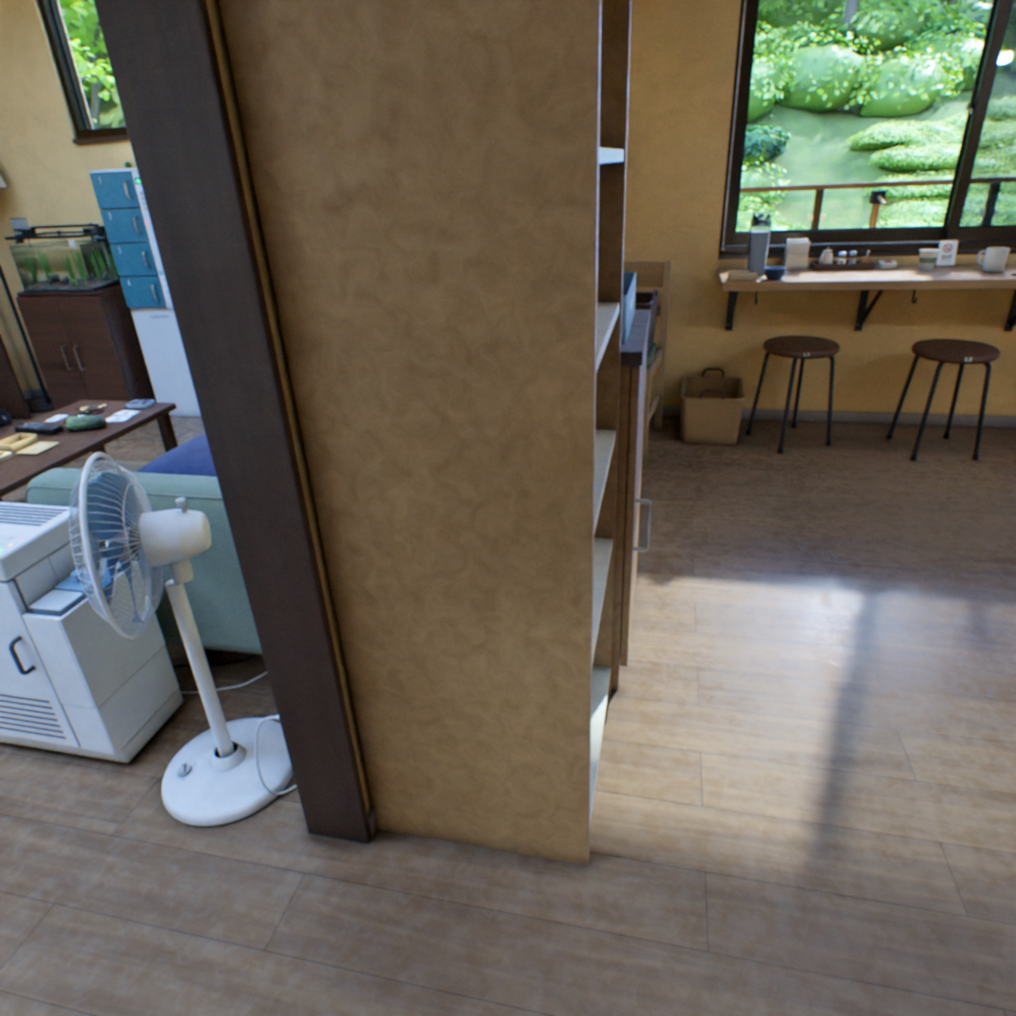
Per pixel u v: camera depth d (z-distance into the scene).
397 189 0.836
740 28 2.802
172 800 1.469
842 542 2.356
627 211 3.183
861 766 1.502
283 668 1.207
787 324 3.248
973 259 2.965
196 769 1.529
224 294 0.909
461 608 1.106
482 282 0.863
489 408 0.938
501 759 1.242
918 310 3.099
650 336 3.010
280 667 1.208
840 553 2.293
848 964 1.140
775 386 3.388
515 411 0.932
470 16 0.738
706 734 1.605
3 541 1.408
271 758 1.554
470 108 0.778
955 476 2.779
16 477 2.179
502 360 0.904
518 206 0.814
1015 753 1.514
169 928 1.248
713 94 2.907
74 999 1.146
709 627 1.967
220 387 0.975
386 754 1.306
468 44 0.750
